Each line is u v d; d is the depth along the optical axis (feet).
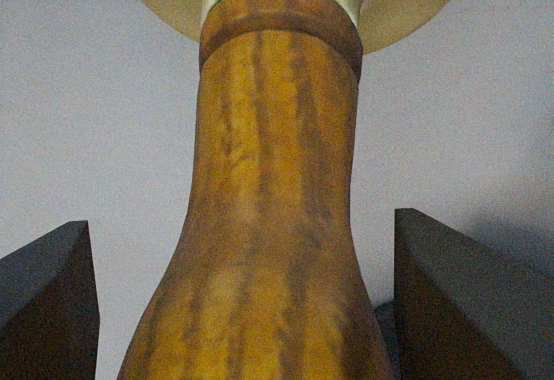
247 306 0.372
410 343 0.343
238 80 0.446
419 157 0.880
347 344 0.374
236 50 0.455
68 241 0.355
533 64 0.814
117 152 0.896
